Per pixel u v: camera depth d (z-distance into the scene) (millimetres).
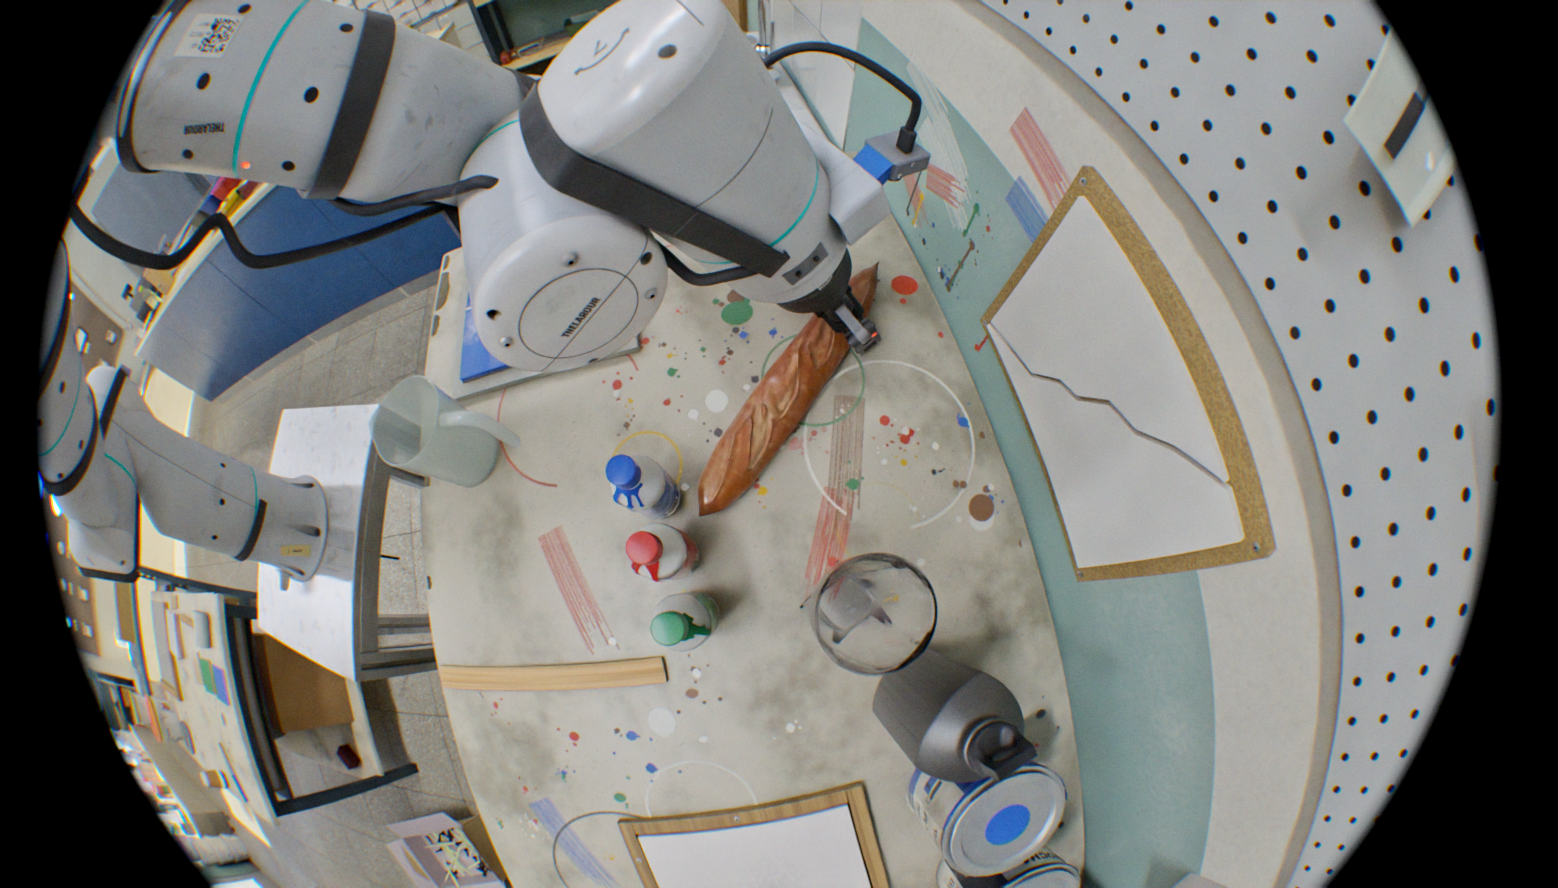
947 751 209
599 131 128
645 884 264
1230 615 158
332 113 107
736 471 392
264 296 1129
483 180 170
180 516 167
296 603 361
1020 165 288
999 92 273
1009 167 302
